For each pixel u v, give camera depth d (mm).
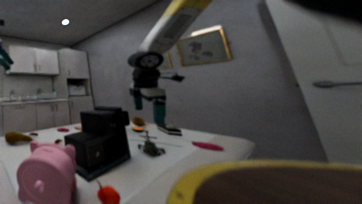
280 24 833
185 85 1361
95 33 2403
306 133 861
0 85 2181
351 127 674
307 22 766
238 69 1087
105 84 2204
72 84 2829
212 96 1205
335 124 703
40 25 2054
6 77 2238
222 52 1155
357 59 666
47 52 2373
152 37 371
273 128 956
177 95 1414
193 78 1312
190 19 327
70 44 2921
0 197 297
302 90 775
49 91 2560
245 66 1059
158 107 390
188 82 1342
